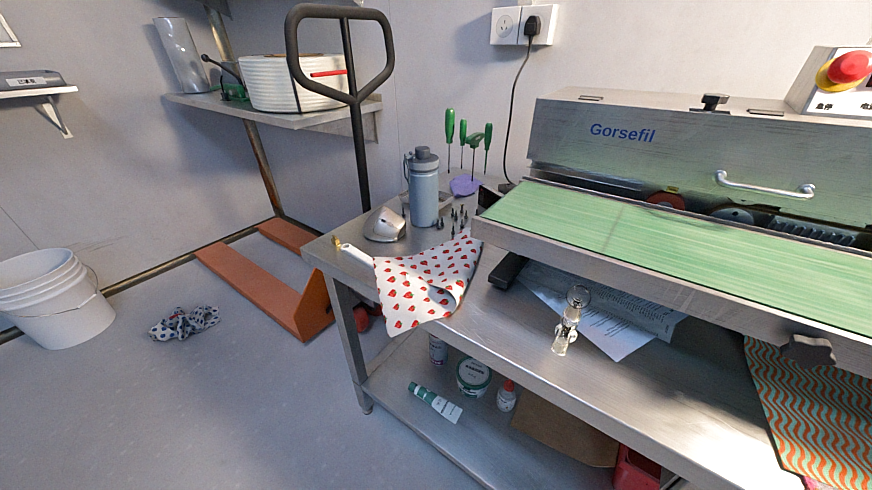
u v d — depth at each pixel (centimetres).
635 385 42.4
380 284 59.3
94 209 153.6
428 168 69.2
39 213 139.8
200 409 115.1
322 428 109.0
